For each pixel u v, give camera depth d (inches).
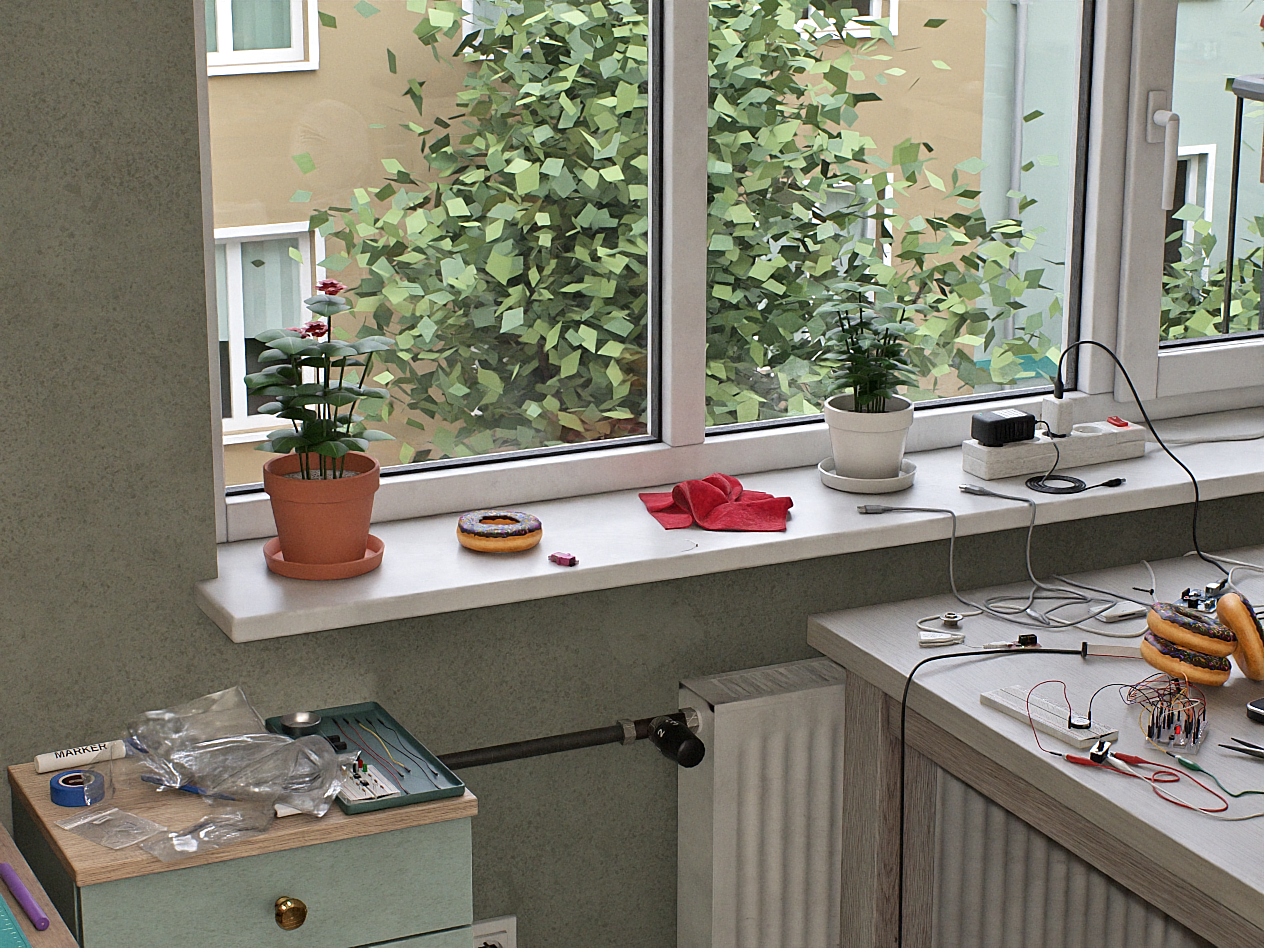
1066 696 120.66
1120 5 144.33
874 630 129.08
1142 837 107.68
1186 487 140.54
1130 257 147.66
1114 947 147.35
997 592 134.53
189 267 120.91
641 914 139.89
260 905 109.90
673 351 138.07
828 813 136.76
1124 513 146.73
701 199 136.56
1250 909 101.79
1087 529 145.94
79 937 107.52
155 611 124.32
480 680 132.43
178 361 121.79
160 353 121.34
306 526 124.52
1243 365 152.84
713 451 140.53
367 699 130.07
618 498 137.60
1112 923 146.94
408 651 130.36
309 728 118.69
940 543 142.06
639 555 128.56
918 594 142.27
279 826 109.73
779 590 138.52
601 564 127.23
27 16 115.10
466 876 113.68
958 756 123.54
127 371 120.89
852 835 132.67
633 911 139.64
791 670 137.06
